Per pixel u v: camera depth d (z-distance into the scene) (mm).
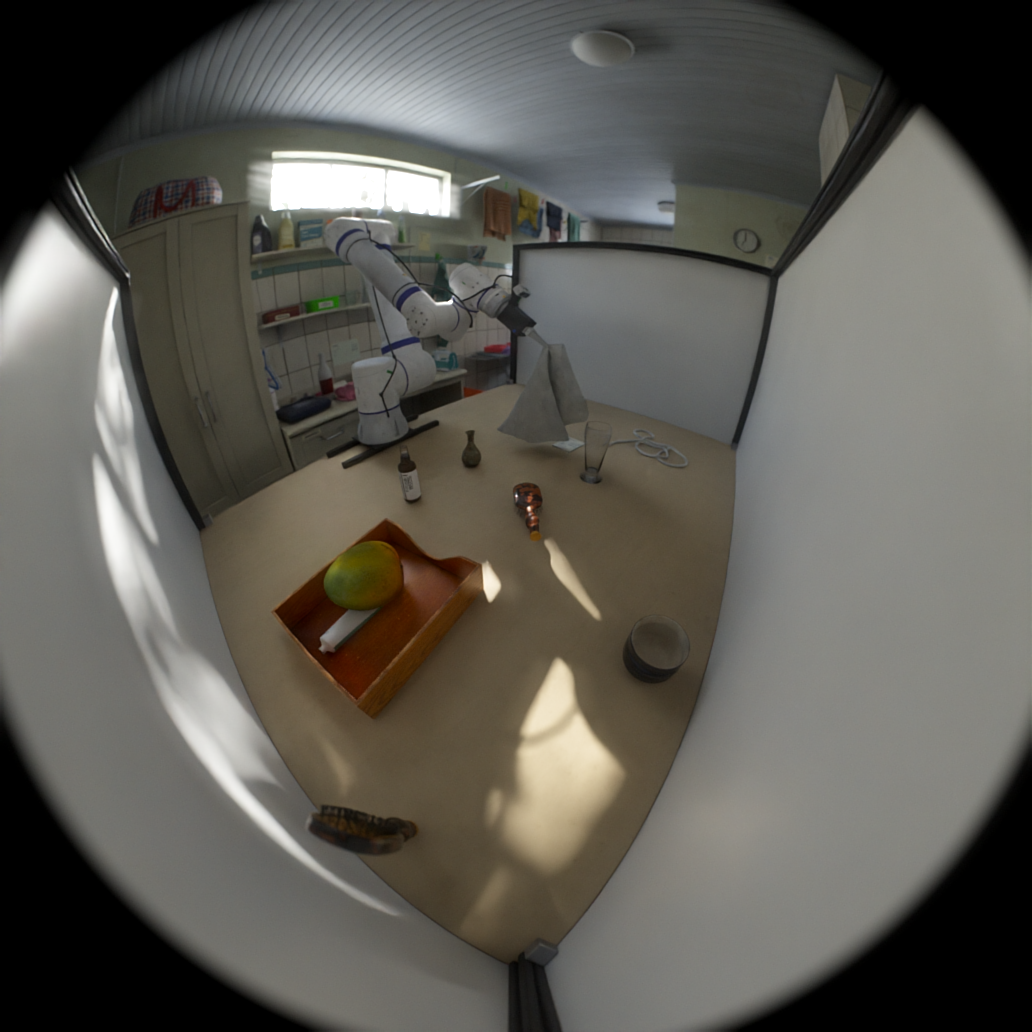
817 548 237
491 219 1915
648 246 994
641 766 324
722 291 945
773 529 409
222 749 163
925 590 70
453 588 582
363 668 429
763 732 176
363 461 990
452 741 358
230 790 122
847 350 226
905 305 92
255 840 92
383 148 1065
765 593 344
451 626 516
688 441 1230
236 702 280
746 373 1057
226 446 999
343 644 458
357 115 701
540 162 1659
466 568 577
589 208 2799
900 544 105
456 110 867
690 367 1201
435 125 1007
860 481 179
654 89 534
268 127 452
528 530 738
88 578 86
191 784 83
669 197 1971
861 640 116
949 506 62
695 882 95
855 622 131
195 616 324
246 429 1068
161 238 336
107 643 82
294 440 1237
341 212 1182
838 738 89
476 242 2118
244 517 717
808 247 360
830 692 122
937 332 61
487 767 330
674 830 184
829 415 276
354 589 452
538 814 277
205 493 966
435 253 1887
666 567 646
